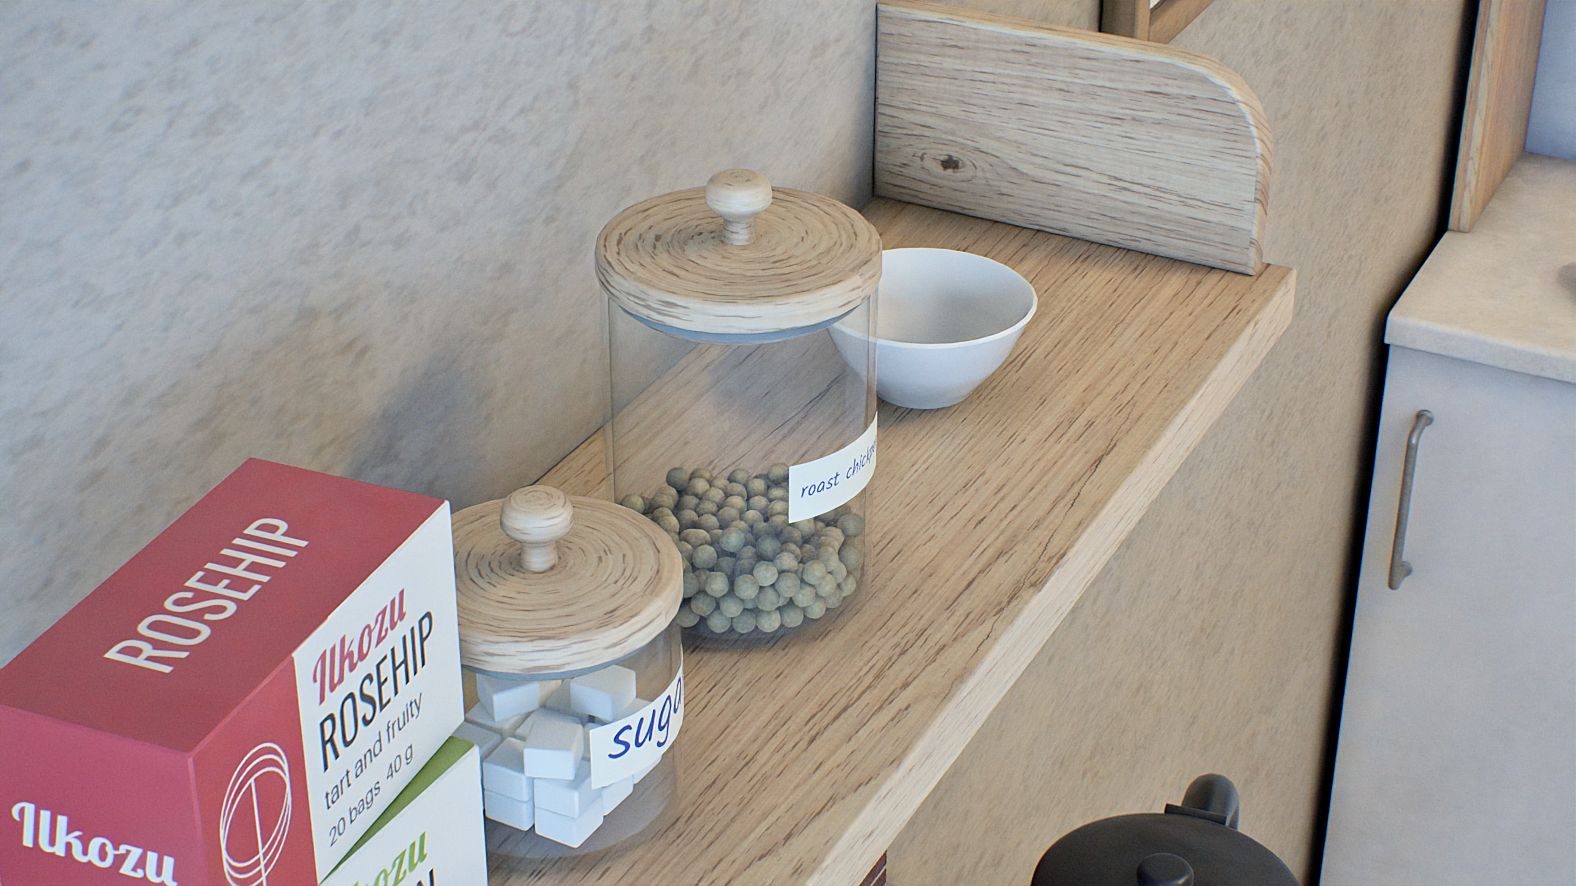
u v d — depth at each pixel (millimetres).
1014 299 1094
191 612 676
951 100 1220
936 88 1221
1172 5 1547
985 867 1682
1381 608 2488
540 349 1008
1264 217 1184
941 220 1241
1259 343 1167
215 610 677
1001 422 1072
